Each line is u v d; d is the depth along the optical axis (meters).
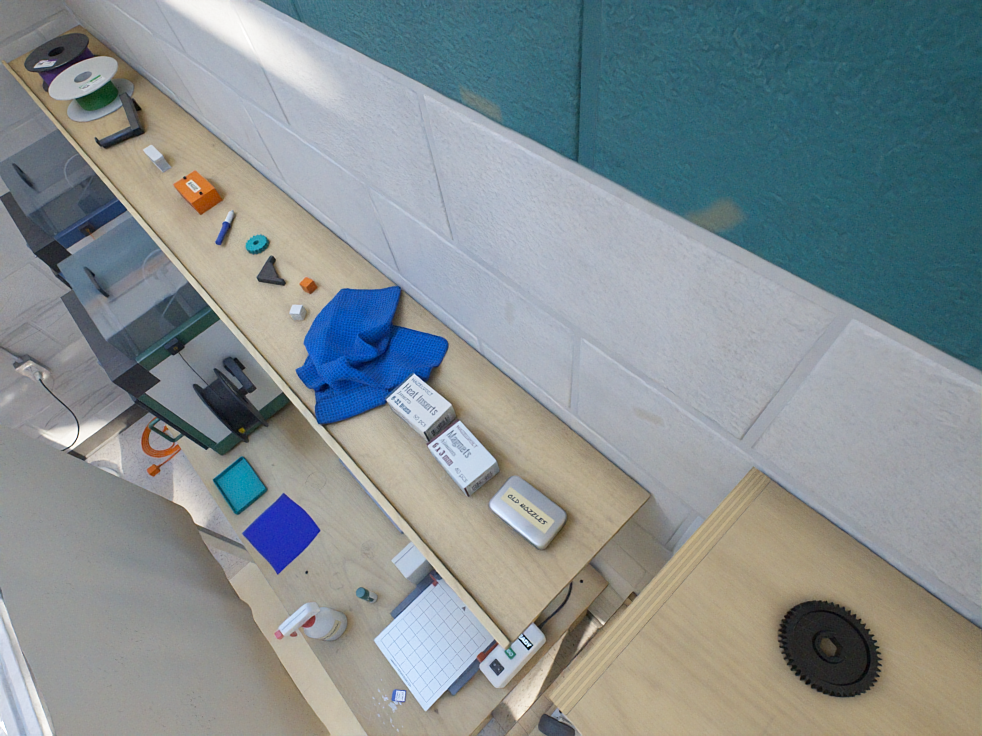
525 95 0.380
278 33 0.629
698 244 0.351
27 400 2.431
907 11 0.196
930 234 0.240
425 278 0.824
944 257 0.242
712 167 0.303
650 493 0.713
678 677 0.404
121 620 0.969
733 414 0.448
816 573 0.424
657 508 0.731
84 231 1.543
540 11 0.321
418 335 0.894
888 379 0.308
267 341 0.945
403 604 1.293
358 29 0.489
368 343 0.881
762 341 0.365
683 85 0.283
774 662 0.399
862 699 0.380
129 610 1.013
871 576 0.416
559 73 0.342
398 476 0.775
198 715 0.932
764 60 0.244
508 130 0.424
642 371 0.515
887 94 0.217
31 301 2.198
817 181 0.263
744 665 0.401
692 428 0.515
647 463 0.654
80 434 2.718
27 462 1.134
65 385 2.510
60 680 0.739
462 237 0.621
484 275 0.647
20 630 0.754
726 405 0.447
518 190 0.467
